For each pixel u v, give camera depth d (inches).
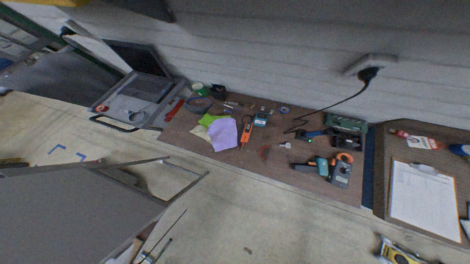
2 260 9.55
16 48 22.45
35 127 67.13
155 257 34.41
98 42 22.11
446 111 14.00
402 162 17.05
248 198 44.96
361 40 9.42
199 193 46.90
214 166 50.87
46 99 76.26
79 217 14.74
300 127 21.34
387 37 8.75
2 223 11.88
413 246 36.43
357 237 38.20
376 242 37.39
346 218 40.40
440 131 17.46
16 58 23.11
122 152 56.75
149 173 51.62
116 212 17.00
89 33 19.76
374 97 15.20
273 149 20.02
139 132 60.77
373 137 20.73
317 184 17.39
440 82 10.86
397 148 17.99
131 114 22.40
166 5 11.14
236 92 26.03
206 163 51.66
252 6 9.31
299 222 40.86
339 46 10.35
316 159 17.95
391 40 8.85
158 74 23.54
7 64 21.96
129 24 15.17
